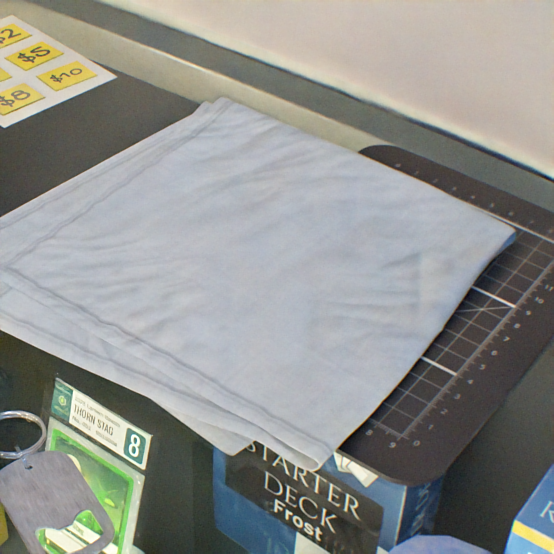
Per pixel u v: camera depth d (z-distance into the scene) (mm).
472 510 696
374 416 444
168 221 539
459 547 337
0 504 1083
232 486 732
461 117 585
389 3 580
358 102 623
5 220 553
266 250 514
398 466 425
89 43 717
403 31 583
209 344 474
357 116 613
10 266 524
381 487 625
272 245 516
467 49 560
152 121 725
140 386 465
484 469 672
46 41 678
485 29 547
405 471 422
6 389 1037
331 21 613
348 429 433
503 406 636
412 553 337
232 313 486
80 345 485
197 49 676
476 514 695
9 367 1013
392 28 587
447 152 584
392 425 439
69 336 490
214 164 569
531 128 557
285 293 492
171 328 482
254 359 465
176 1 685
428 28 571
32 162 836
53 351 486
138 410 905
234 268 506
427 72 585
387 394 448
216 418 447
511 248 509
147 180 563
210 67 660
